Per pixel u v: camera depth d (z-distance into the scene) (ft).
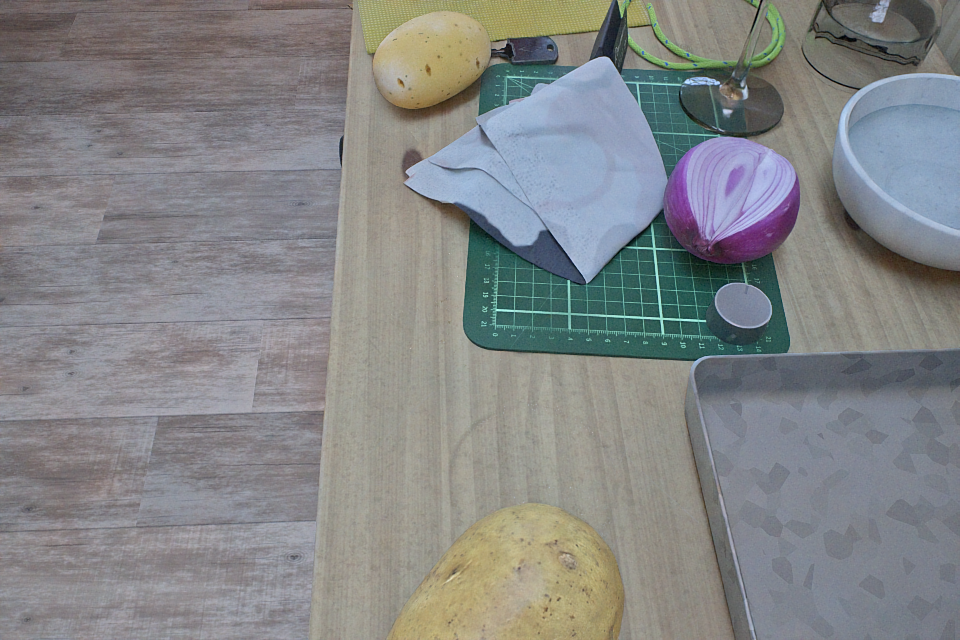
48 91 6.015
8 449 4.294
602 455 1.266
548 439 1.281
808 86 1.806
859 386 1.313
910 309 1.442
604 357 1.374
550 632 0.898
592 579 0.931
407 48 1.610
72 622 3.777
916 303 1.450
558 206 1.496
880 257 1.513
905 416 1.303
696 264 1.485
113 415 4.423
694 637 1.106
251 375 4.585
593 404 1.320
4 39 6.380
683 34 1.914
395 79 1.621
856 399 1.317
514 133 1.493
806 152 1.679
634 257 1.493
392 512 1.206
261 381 4.563
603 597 0.932
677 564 1.166
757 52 1.877
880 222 1.397
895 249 1.421
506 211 1.488
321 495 1.222
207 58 6.269
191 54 6.296
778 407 1.309
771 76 1.825
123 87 6.052
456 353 1.374
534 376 1.350
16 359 4.627
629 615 1.122
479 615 0.904
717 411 1.304
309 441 4.346
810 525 1.192
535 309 1.419
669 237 1.523
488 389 1.334
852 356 1.252
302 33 6.472
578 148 1.501
